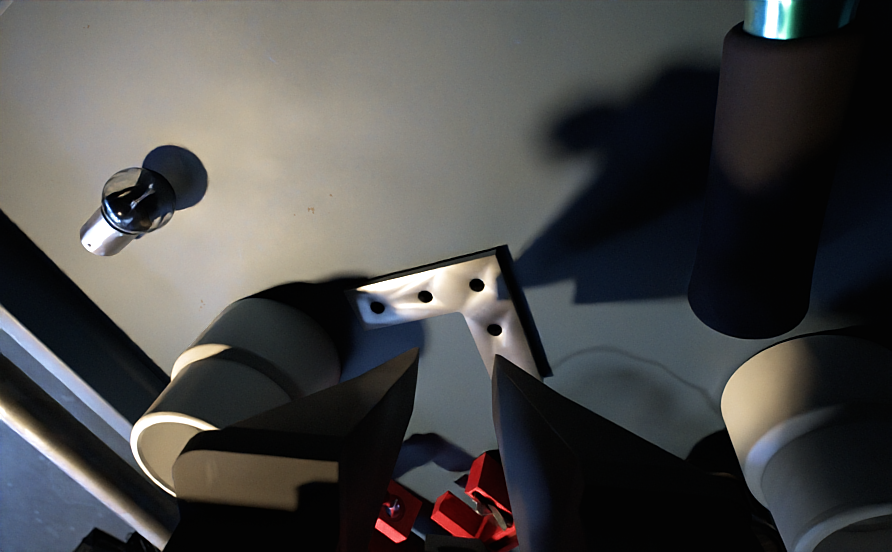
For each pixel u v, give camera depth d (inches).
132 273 8.70
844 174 5.80
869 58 5.21
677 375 7.64
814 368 6.41
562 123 6.11
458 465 9.63
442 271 7.27
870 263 6.26
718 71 5.52
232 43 6.37
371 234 7.40
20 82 7.23
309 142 6.86
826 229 6.15
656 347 7.46
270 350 7.51
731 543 3.34
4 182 8.21
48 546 88.94
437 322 7.99
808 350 6.66
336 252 7.68
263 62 6.42
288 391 7.48
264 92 6.62
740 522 3.45
